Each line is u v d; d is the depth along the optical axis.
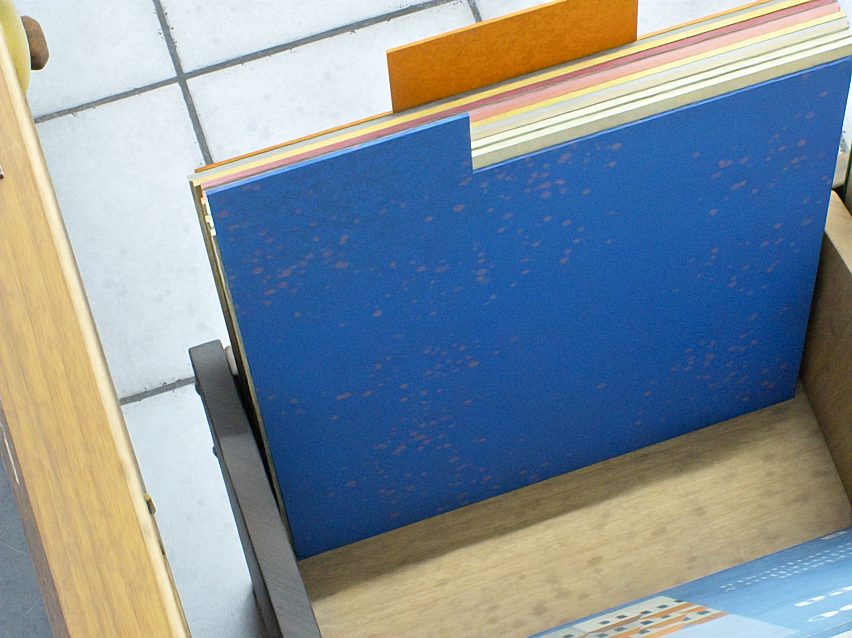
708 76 0.972
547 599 1.217
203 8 1.915
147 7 1.913
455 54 0.950
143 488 1.666
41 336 0.952
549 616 1.214
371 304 1.023
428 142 0.932
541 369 1.130
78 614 0.914
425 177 0.952
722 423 1.253
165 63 1.897
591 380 1.158
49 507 0.929
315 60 1.903
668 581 1.223
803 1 0.992
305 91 1.893
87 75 1.890
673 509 1.236
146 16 1.910
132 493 0.932
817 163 1.053
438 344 1.074
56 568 0.920
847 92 1.010
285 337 1.022
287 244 0.959
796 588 1.053
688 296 1.118
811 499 1.241
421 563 1.221
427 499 1.209
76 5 1.911
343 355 1.052
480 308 1.059
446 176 0.957
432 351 1.078
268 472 1.195
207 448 1.789
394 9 1.921
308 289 0.995
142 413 1.796
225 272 0.965
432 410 1.127
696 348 1.168
